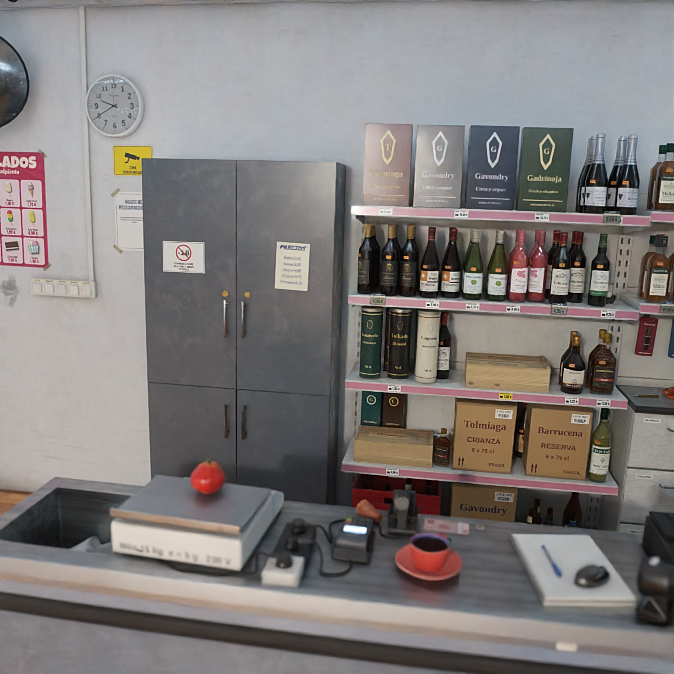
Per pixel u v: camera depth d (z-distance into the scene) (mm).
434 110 3010
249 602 1534
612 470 3024
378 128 2708
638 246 2918
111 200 3327
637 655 1414
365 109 3054
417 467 2940
